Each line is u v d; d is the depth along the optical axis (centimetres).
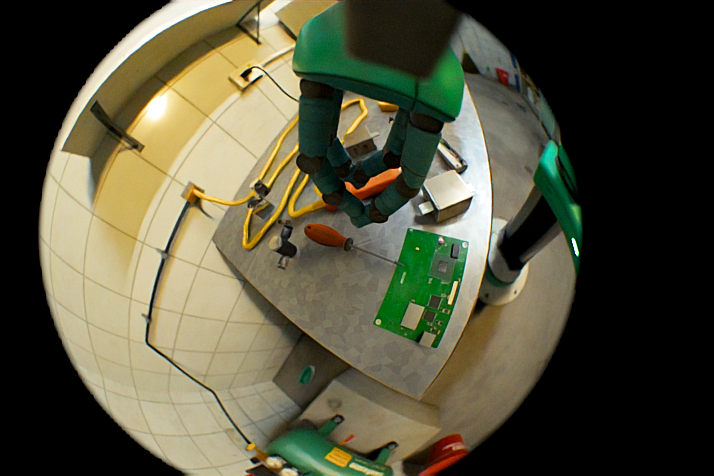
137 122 20.3
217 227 48.6
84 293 13.4
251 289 64.4
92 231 17.3
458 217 15.2
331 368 81.6
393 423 32.2
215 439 24.1
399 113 8.7
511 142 52.3
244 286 61.6
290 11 21.5
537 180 9.7
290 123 53.0
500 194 59.2
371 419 38.2
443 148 17.8
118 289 25.4
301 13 22.4
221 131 39.9
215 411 43.5
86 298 13.8
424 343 11.9
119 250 25.7
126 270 27.9
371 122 30.1
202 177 40.8
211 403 47.8
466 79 90.8
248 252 33.8
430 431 19.5
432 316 13.0
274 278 27.1
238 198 47.7
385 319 15.8
